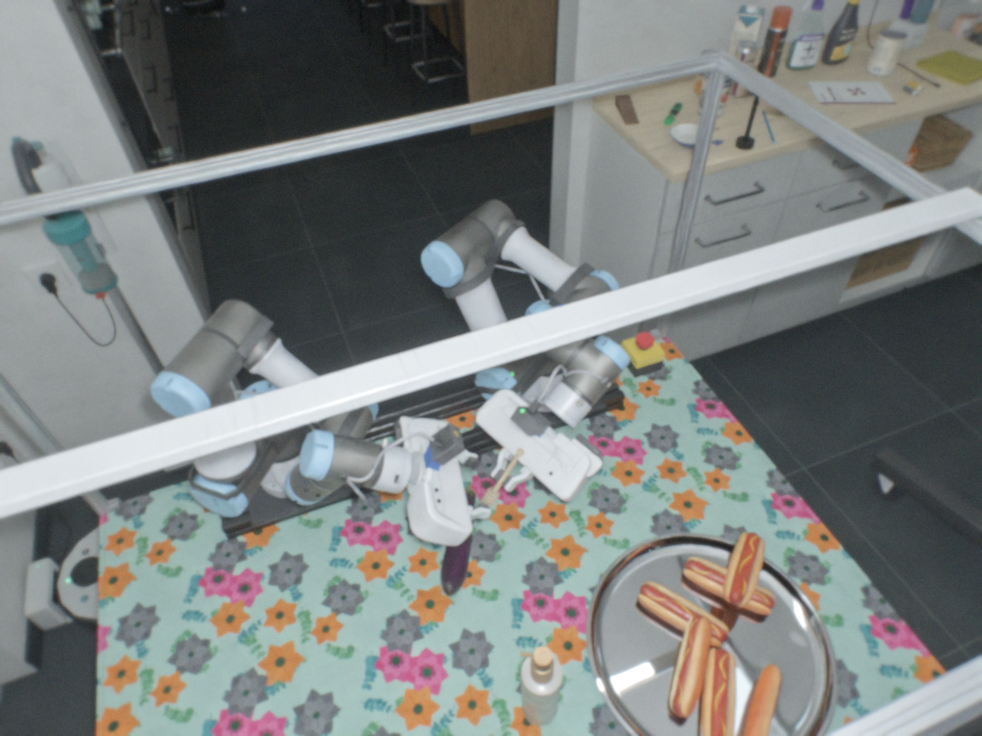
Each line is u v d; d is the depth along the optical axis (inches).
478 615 43.70
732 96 77.50
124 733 39.51
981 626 70.38
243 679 41.40
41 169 57.30
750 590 41.62
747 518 47.92
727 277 26.66
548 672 34.19
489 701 40.10
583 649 42.01
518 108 39.48
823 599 43.72
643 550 45.96
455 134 145.62
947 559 75.57
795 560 45.63
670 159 68.70
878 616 42.85
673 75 41.89
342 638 42.94
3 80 55.59
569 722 39.18
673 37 76.65
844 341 99.37
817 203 79.59
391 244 119.15
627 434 53.34
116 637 43.44
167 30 192.23
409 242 119.39
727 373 95.75
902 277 101.79
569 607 43.87
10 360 72.82
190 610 44.52
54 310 70.85
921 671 40.51
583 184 86.25
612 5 71.25
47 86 57.04
